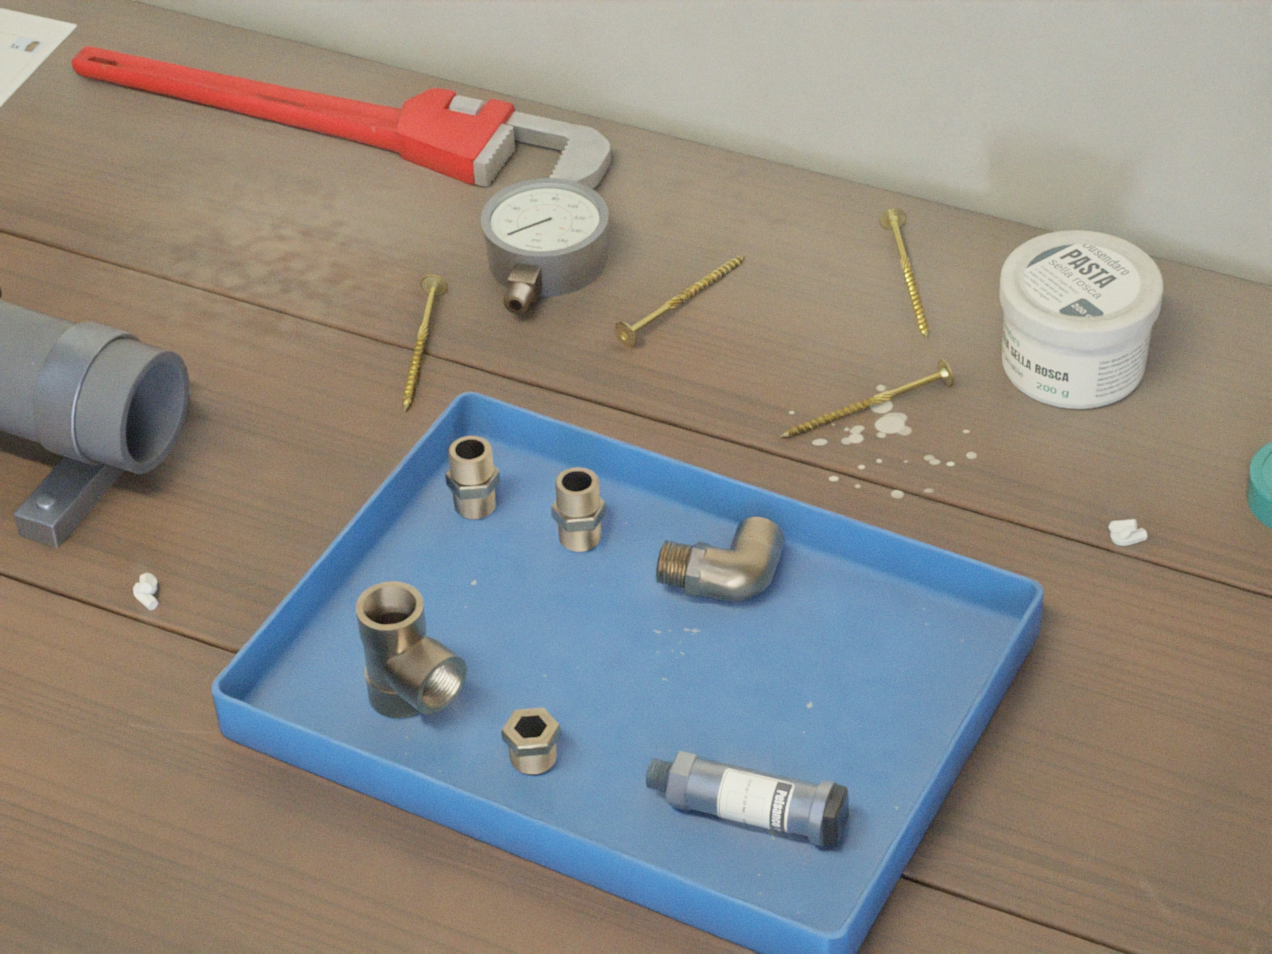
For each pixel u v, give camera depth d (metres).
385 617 1.195
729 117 1.521
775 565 1.250
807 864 1.142
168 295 1.430
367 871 1.150
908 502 1.301
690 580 1.240
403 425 1.351
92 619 1.261
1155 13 1.361
